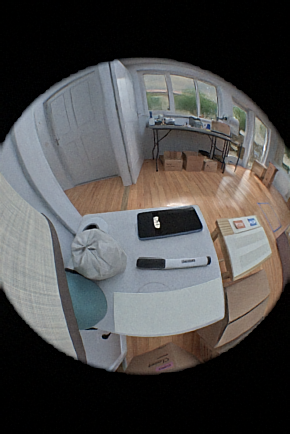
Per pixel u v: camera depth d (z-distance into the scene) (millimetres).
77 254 105
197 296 117
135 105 960
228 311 150
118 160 1070
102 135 1059
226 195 1060
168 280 149
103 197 1265
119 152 981
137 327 93
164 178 1387
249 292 159
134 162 1250
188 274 149
